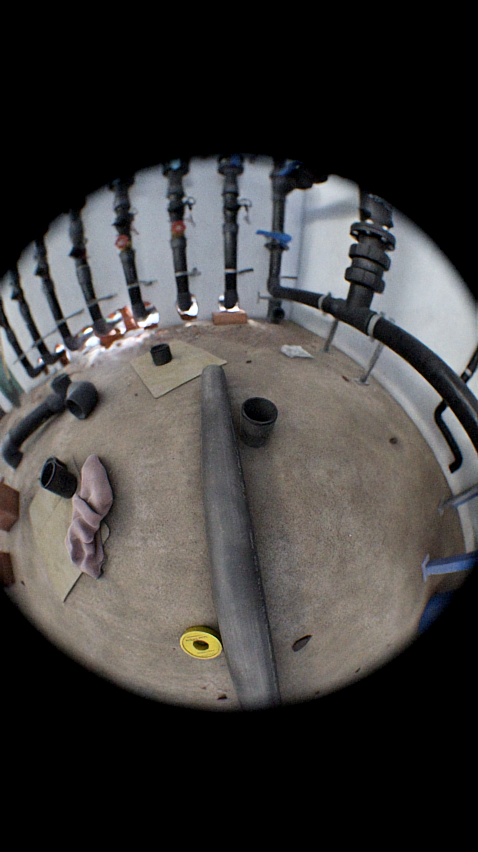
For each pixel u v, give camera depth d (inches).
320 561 8.84
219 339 34.80
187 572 8.73
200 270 33.62
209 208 13.30
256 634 3.87
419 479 11.56
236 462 11.58
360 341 28.58
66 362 40.14
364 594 5.57
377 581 5.94
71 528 6.98
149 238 18.11
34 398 27.95
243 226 20.87
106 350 40.15
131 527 10.52
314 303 24.21
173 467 14.45
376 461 14.27
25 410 23.80
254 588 6.14
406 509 9.70
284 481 13.62
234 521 8.62
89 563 6.52
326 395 21.58
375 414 19.52
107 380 25.64
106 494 10.52
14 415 23.39
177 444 16.08
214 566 7.19
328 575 7.88
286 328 44.46
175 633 4.84
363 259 7.82
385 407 20.96
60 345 33.73
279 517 11.62
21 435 11.45
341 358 32.31
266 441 15.47
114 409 19.78
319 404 20.18
